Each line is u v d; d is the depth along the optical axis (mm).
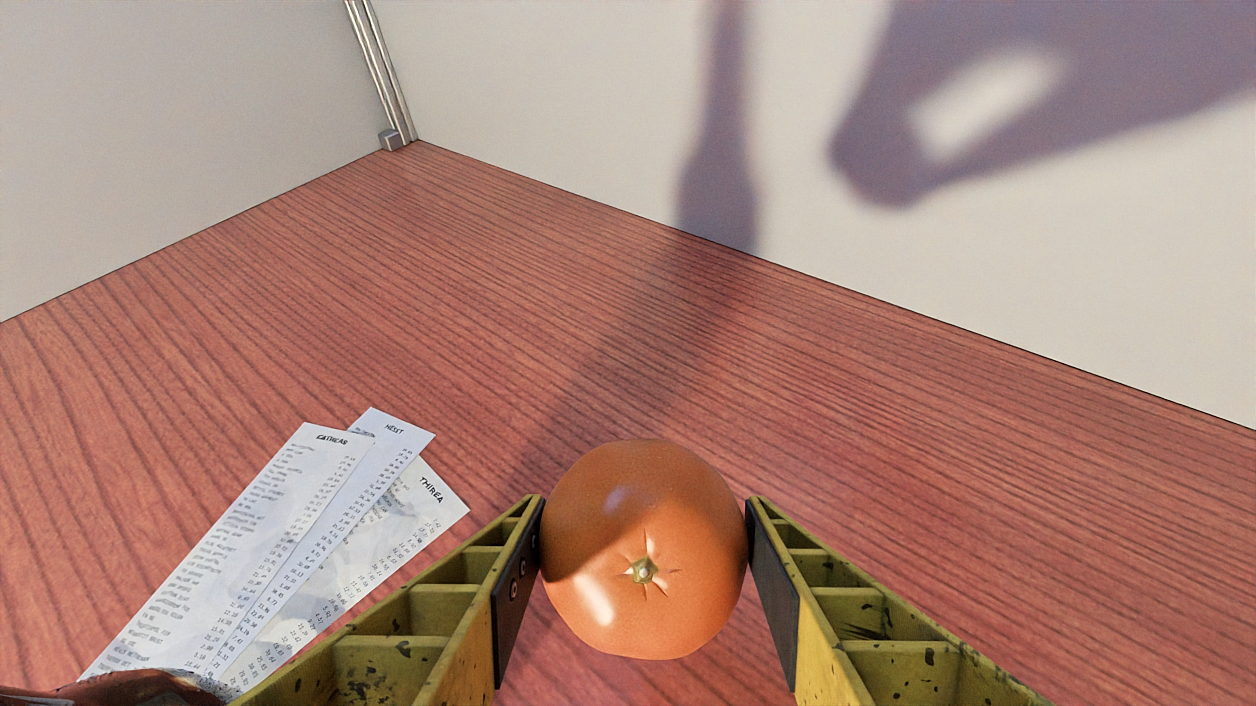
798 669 97
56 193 446
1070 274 326
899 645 82
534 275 459
